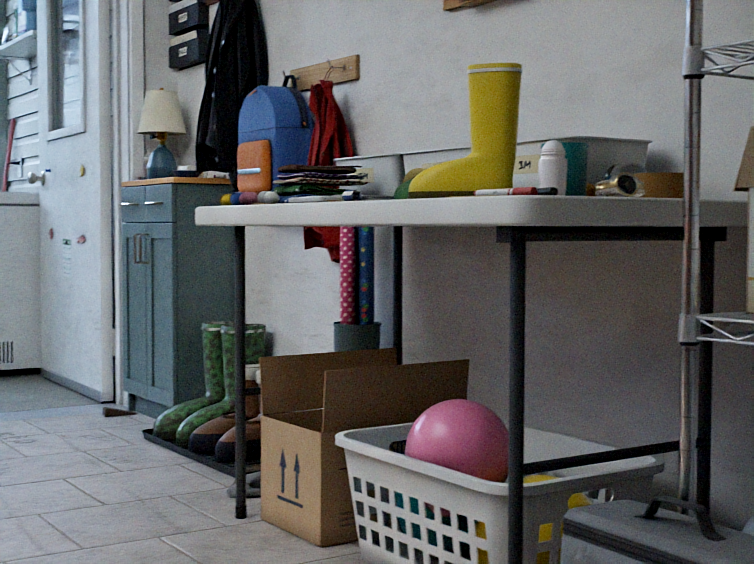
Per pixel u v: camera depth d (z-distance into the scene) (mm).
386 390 2454
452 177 2017
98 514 2662
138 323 4016
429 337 2913
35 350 5109
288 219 2234
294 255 3515
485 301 2713
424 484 2049
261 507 2604
